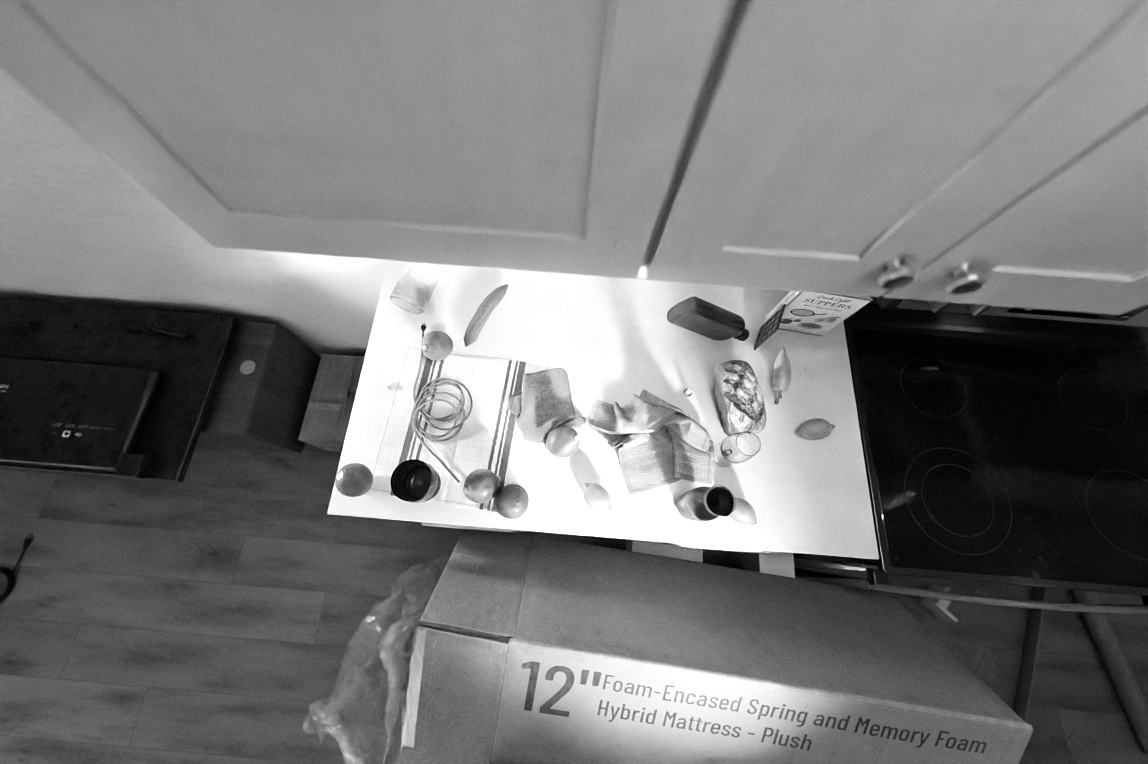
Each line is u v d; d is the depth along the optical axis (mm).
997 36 280
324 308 1476
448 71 330
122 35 323
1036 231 429
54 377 1387
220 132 401
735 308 1127
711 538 943
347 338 1714
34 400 1361
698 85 318
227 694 1605
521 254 532
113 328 1486
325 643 1663
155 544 1769
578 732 849
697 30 284
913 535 951
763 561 1247
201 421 1403
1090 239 443
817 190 411
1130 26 264
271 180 455
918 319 1082
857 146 363
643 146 372
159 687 1609
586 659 818
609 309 1122
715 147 367
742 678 815
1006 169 365
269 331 1540
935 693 850
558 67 320
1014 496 981
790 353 1088
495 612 880
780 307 1010
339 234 523
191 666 1632
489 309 1083
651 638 876
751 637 926
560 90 337
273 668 1634
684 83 318
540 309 1119
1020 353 1097
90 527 1786
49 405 1357
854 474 992
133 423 1345
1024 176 370
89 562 1744
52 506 1811
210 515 1808
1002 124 335
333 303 1436
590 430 1017
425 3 287
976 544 946
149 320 1497
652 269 541
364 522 1807
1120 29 267
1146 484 994
